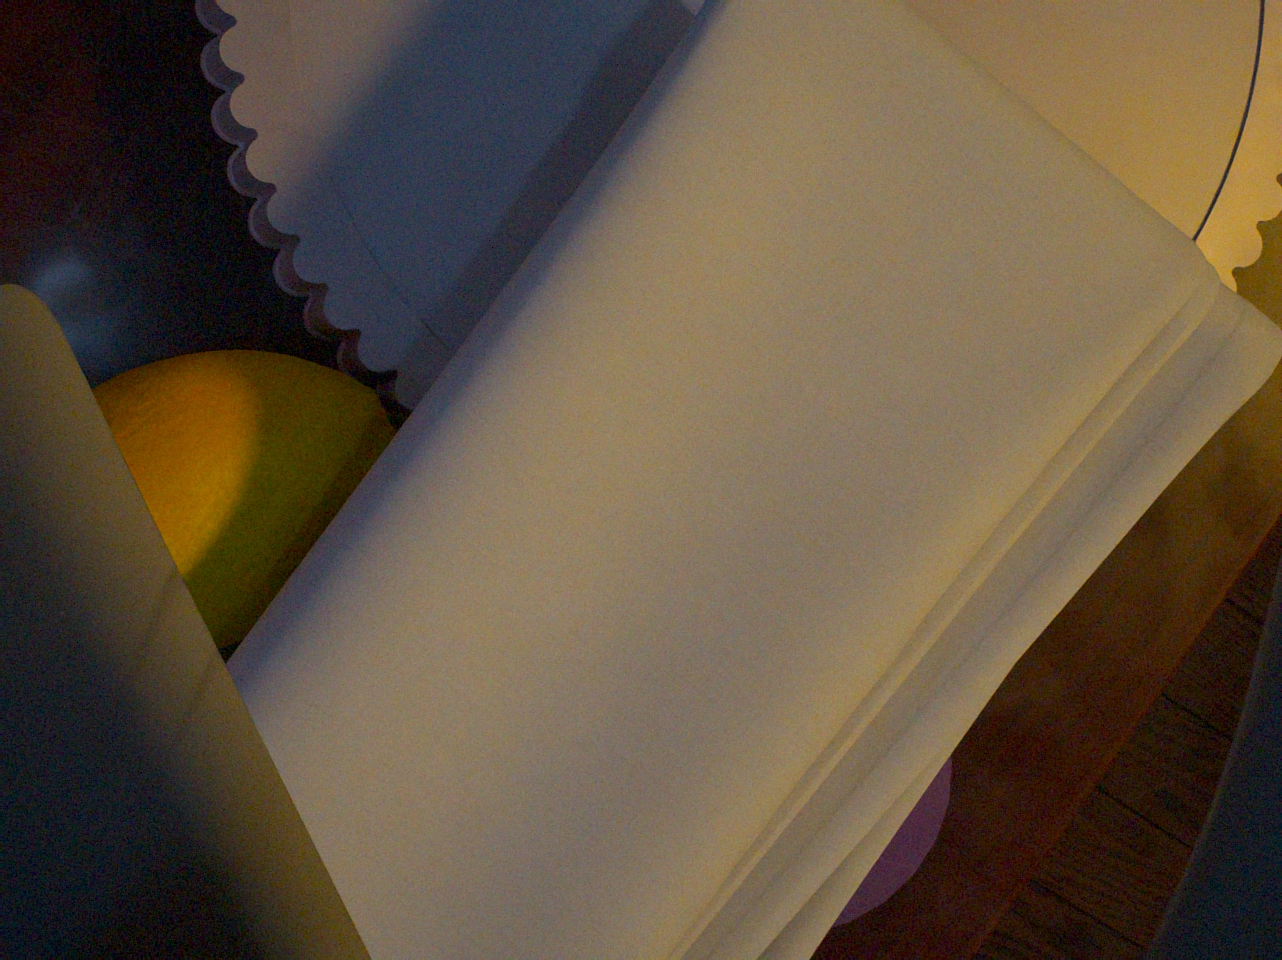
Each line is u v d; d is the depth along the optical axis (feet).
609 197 0.942
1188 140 1.142
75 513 0.287
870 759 1.057
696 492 0.977
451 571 0.943
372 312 1.092
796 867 1.062
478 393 0.940
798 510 0.980
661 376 0.961
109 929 0.274
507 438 0.939
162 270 1.151
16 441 0.273
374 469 0.961
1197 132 1.142
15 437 0.273
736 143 0.949
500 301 0.956
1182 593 1.279
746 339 0.972
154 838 0.294
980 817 1.288
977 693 1.050
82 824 0.272
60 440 0.286
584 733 0.977
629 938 0.976
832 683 0.979
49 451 0.282
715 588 0.979
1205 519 1.272
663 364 0.960
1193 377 1.035
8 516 0.267
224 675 0.332
